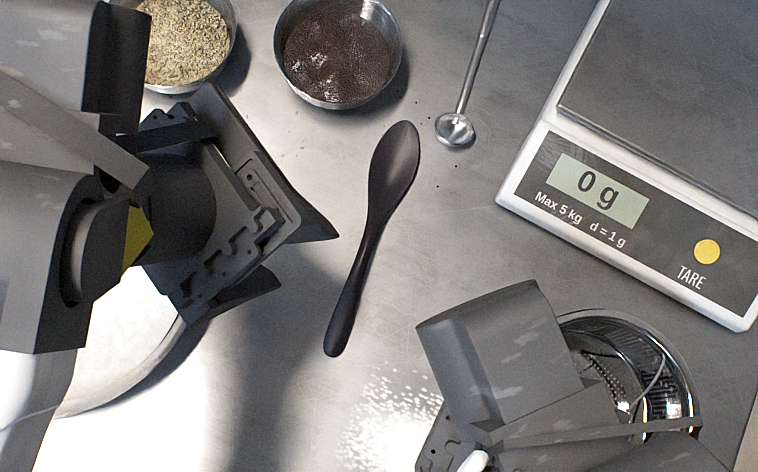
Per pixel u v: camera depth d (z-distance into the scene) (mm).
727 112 616
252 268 443
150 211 377
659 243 620
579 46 642
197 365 601
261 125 649
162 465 582
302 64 643
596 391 316
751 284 617
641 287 649
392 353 617
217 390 598
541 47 690
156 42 634
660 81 617
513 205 629
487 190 655
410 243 639
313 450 595
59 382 290
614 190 618
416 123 663
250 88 656
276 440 594
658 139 606
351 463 595
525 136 669
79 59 311
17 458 279
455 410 342
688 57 624
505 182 628
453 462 434
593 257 651
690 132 610
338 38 650
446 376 339
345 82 642
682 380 561
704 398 632
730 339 646
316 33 650
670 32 628
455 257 639
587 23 667
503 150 665
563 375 315
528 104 677
